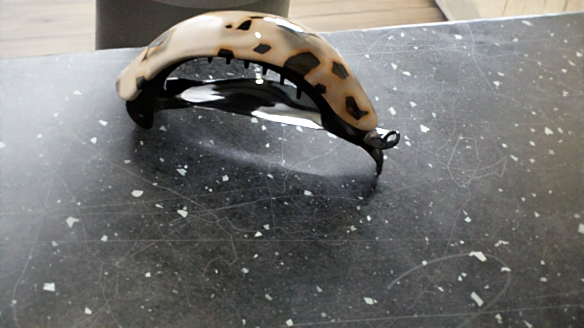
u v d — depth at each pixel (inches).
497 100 17.45
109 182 15.01
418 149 16.31
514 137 16.80
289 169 15.64
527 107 17.41
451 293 14.21
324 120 15.63
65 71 16.72
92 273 13.75
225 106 15.50
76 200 14.68
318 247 14.55
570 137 16.96
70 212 14.50
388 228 14.98
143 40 28.14
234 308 13.59
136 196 14.87
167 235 14.39
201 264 14.08
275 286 13.95
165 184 15.11
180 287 13.75
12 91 16.22
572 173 16.32
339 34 18.32
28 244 13.99
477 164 16.21
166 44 15.01
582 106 17.60
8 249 13.89
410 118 16.85
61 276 13.65
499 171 16.15
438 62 18.05
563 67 18.36
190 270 13.98
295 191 15.31
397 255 14.61
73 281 13.62
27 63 16.76
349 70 15.14
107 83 16.62
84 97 16.31
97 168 15.19
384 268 14.41
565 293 14.45
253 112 15.38
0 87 16.25
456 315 13.94
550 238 15.21
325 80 14.75
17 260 13.77
